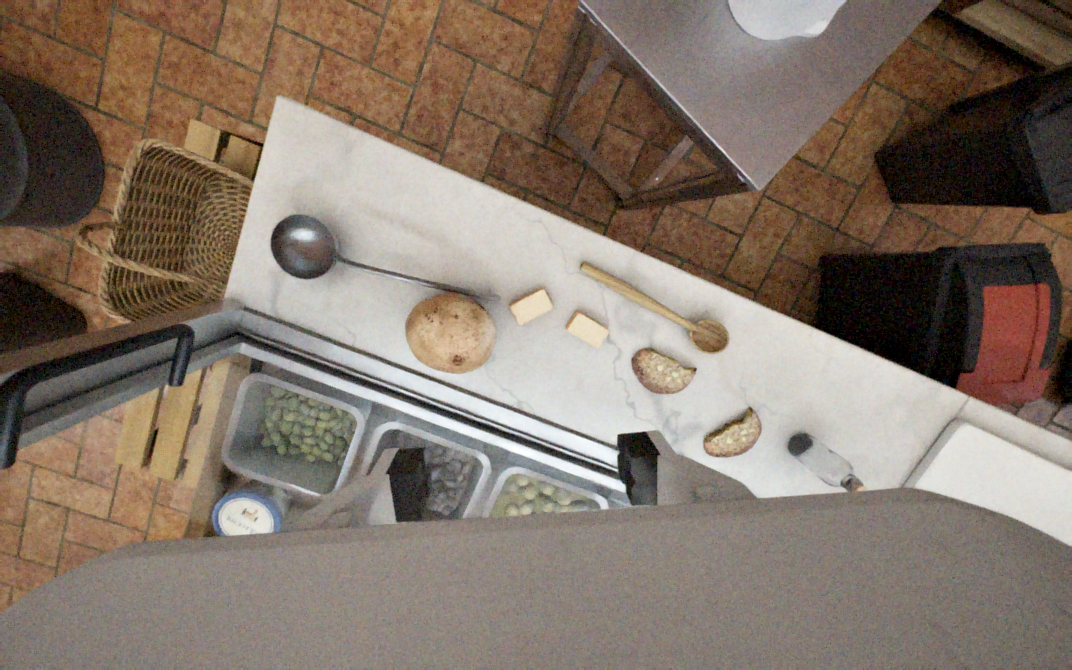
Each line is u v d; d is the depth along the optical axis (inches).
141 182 28.04
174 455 38.18
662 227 53.44
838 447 21.73
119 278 29.62
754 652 2.21
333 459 23.66
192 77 48.21
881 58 21.92
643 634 2.35
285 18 47.06
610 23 21.24
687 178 32.14
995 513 3.01
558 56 48.62
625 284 18.86
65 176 46.36
